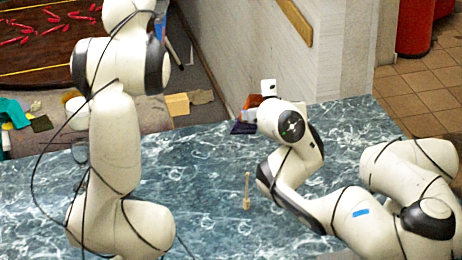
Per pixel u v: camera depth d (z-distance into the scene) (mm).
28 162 2825
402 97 4852
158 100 3269
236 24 4365
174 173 2781
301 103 2212
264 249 2485
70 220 1946
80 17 3711
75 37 3578
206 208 2636
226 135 2960
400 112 4724
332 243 2507
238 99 4490
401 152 2130
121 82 1851
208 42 4996
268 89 2234
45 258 2448
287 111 2059
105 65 1845
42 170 2790
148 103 3244
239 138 2946
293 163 2095
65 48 3500
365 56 3346
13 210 2622
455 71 5095
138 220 1926
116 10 1862
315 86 3352
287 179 2093
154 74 1842
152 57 1844
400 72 5081
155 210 1945
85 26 3660
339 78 3355
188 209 2632
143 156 2857
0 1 5259
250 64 4199
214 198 2677
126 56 1844
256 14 4008
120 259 2023
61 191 2701
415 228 1830
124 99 1828
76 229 1940
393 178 2097
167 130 3149
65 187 2717
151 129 3134
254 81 4165
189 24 5439
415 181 2049
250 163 2828
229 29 4508
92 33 3608
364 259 1887
